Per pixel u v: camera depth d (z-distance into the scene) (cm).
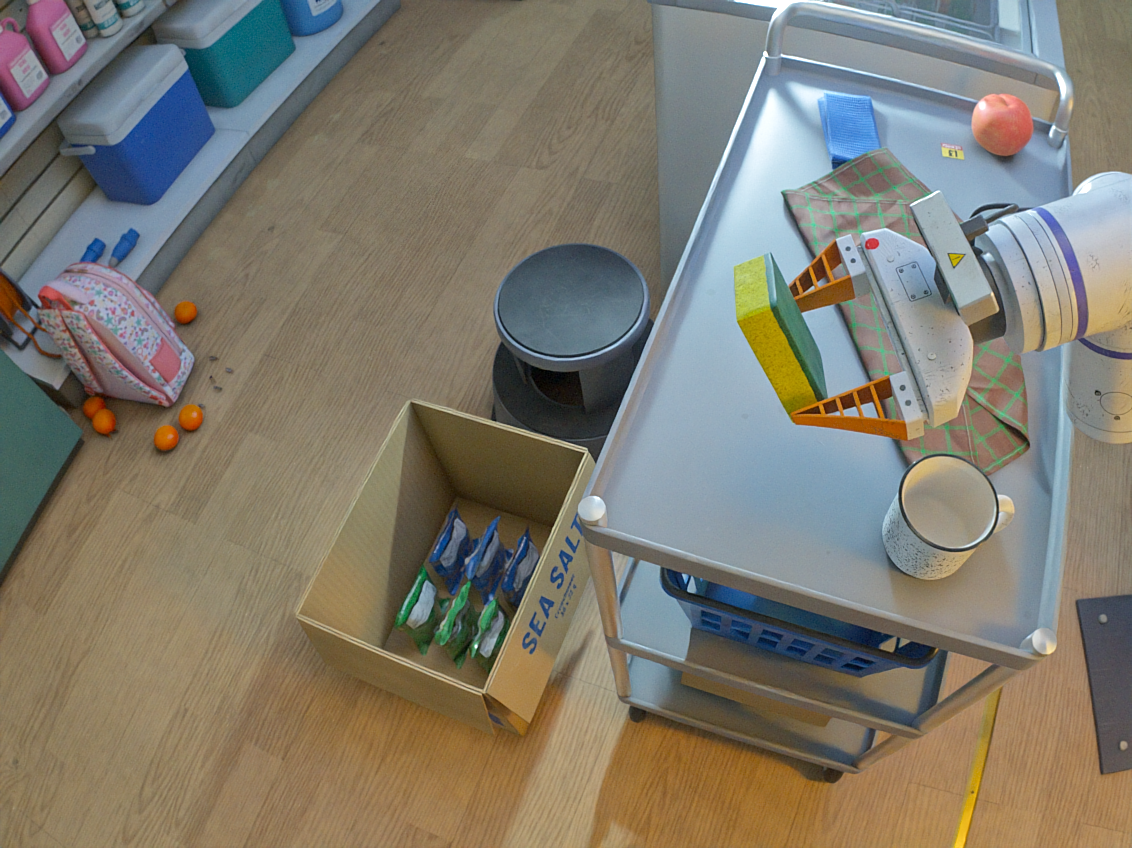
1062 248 47.4
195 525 176.5
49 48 167.0
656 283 198.4
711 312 85.4
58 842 139.4
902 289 54.3
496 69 253.3
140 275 208.8
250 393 194.2
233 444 186.9
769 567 70.5
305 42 252.2
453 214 218.3
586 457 132.9
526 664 123.4
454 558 154.9
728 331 84.0
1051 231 48.0
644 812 137.1
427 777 143.9
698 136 139.2
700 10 116.7
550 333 139.9
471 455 151.6
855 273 57.0
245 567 169.9
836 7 100.2
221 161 222.2
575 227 210.9
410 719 150.0
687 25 119.9
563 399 183.7
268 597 165.8
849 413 77.6
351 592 138.9
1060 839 123.1
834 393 78.9
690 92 131.4
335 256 215.2
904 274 54.7
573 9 269.4
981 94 108.2
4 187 193.1
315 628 122.5
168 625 164.2
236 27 220.8
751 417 78.5
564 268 147.3
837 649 82.7
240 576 168.9
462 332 196.5
